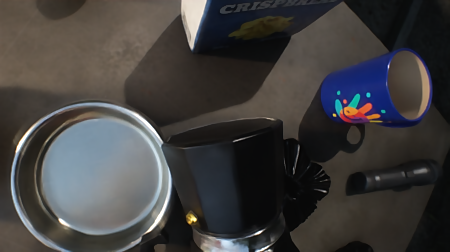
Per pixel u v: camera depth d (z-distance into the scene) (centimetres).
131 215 20.2
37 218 16.8
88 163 19.3
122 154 20.1
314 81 28.5
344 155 29.6
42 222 17.0
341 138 29.5
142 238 17.4
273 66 27.0
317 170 25.0
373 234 31.0
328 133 28.9
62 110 16.7
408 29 149.9
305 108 28.0
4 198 19.5
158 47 23.7
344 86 24.2
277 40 27.2
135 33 23.1
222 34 20.4
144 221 20.0
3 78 19.7
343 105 24.9
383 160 31.6
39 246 20.2
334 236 29.1
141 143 20.5
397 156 32.4
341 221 29.4
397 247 32.5
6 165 19.7
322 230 28.6
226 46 24.7
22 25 20.2
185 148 13.4
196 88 24.6
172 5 24.1
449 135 36.3
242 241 14.7
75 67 21.5
